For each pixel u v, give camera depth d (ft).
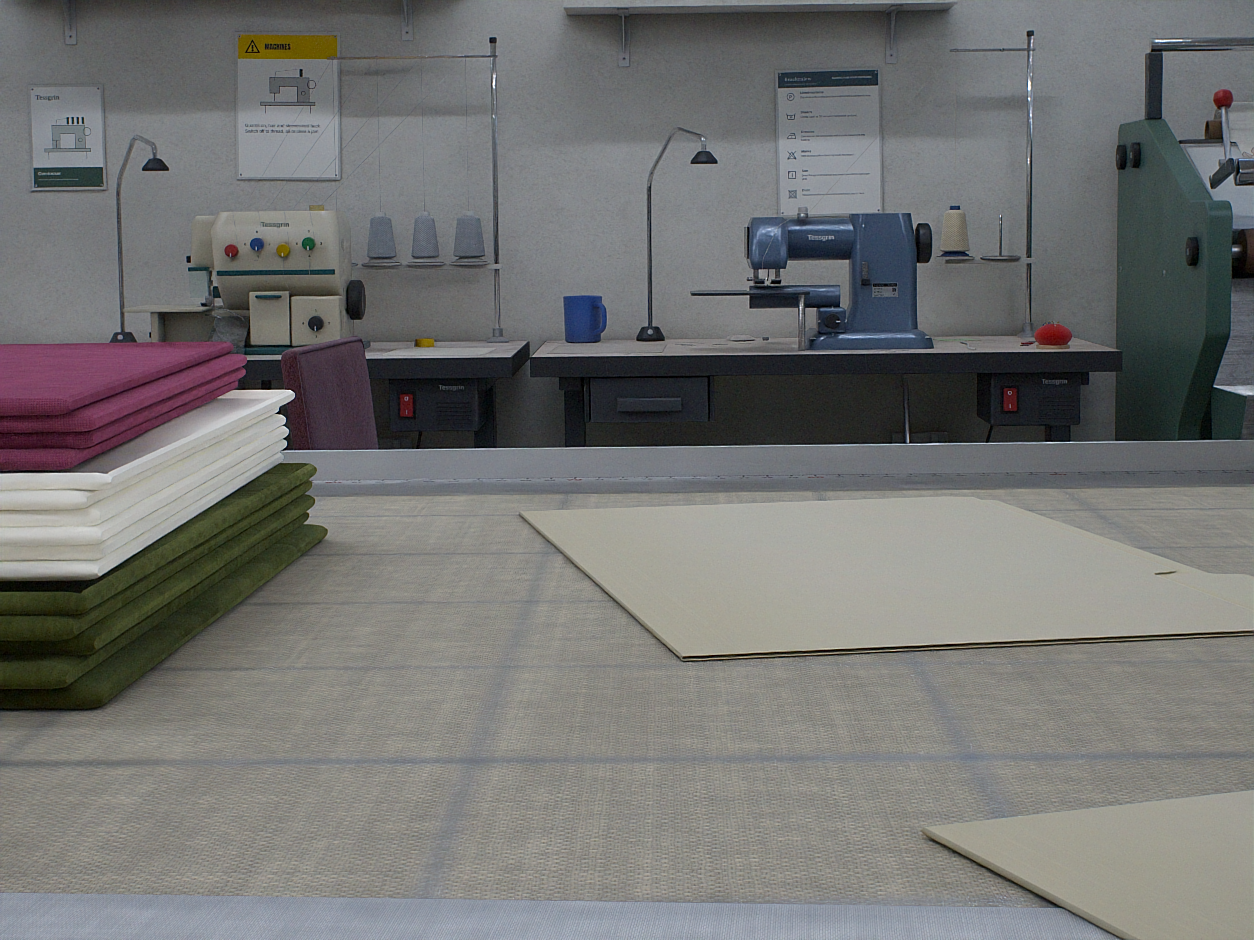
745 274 16.071
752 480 3.116
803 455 3.174
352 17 15.934
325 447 10.053
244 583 2.243
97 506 1.774
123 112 16.029
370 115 16.002
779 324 16.103
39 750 1.611
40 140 16.045
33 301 16.176
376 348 15.326
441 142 16.013
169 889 1.270
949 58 15.893
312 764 1.560
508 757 1.574
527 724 1.677
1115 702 1.730
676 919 1.200
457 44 15.941
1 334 16.204
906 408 14.762
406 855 1.333
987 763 1.541
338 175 16.035
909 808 1.426
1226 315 13.302
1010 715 1.689
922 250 14.966
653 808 1.433
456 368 14.207
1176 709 1.703
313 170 16.034
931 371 14.158
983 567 2.370
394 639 2.026
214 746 1.617
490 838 1.368
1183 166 14.214
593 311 15.682
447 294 16.121
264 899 1.244
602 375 14.196
